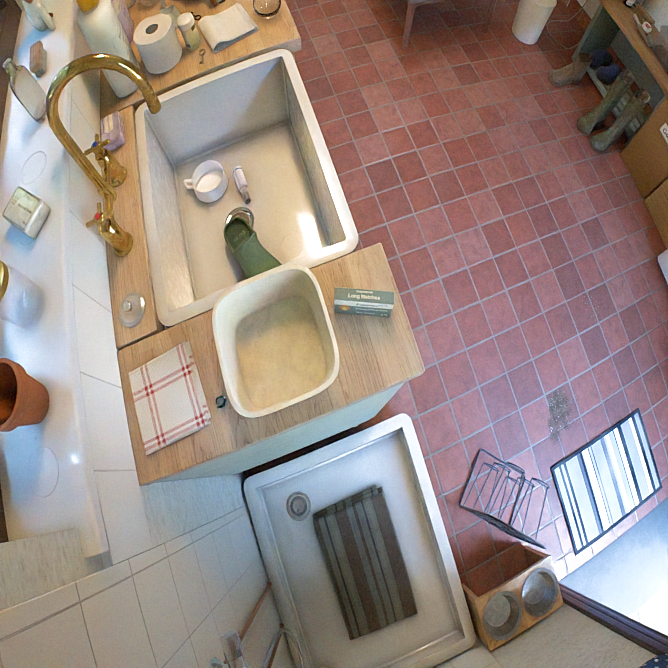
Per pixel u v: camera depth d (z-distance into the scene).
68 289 0.566
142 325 0.765
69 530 0.450
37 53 0.663
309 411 0.723
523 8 1.990
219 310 0.686
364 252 0.797
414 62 2.096
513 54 2.137
